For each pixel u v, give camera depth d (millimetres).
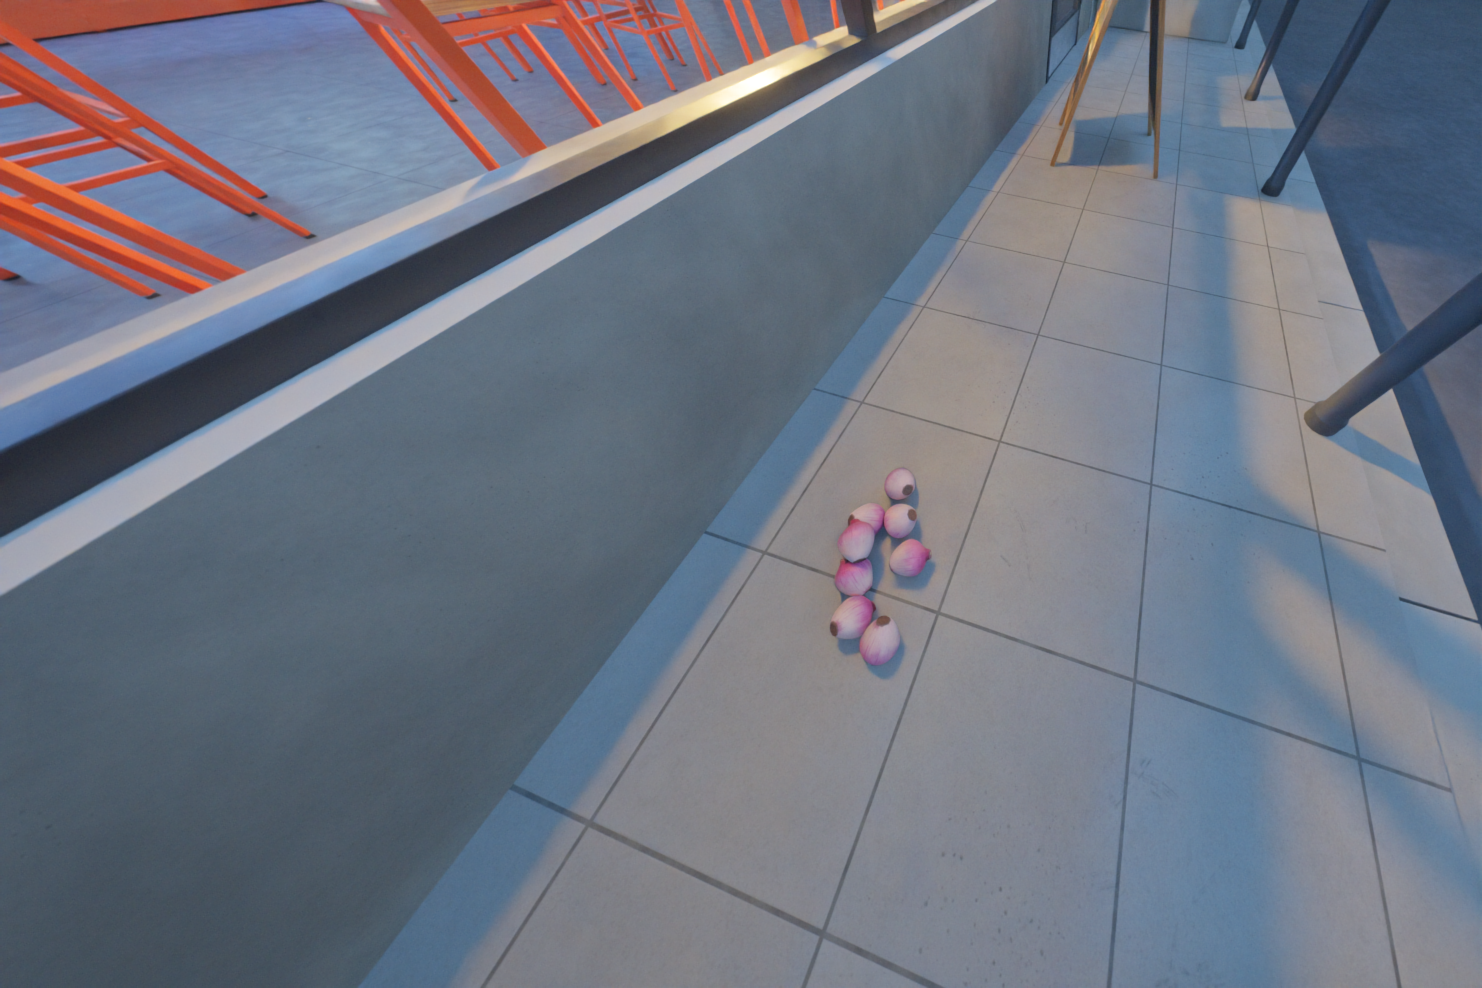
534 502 570
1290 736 722
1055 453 1043
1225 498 993
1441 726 744
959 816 639
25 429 309
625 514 700
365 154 1740
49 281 1207
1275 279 1555
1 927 311
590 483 634
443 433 470
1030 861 615
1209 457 1061
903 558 807
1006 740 698
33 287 1190
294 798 431
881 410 1093
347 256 445
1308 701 755
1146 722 723
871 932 566
